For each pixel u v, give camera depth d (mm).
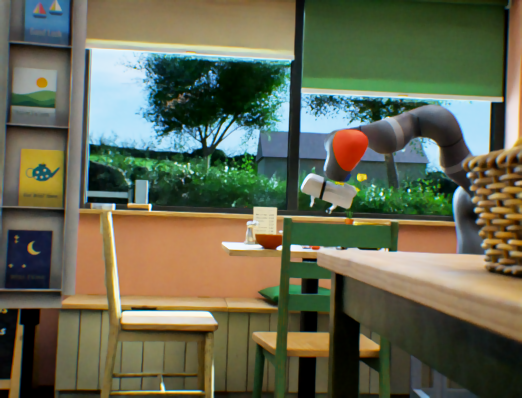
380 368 2476
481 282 709
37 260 2384
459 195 3298
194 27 4212
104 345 3531
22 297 2380
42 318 3938
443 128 3043
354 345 1323
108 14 4175
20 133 2392
